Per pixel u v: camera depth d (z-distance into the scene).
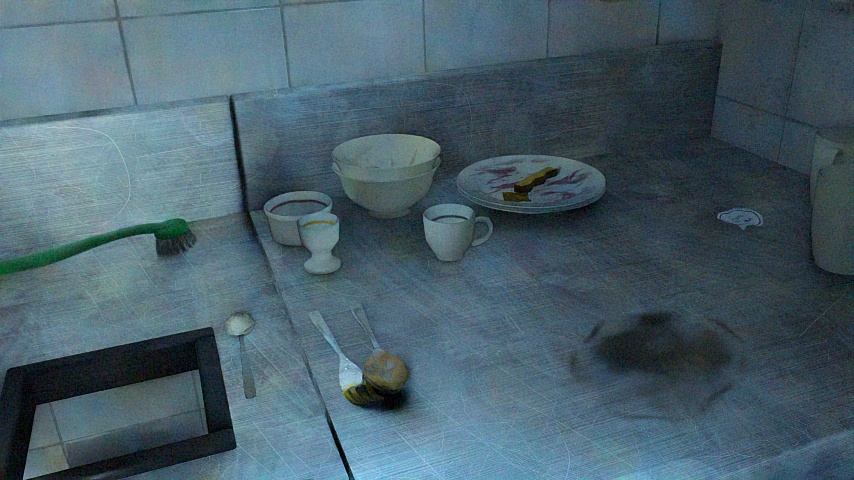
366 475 0.558
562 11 1.125
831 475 0.572
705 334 0.717
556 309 0.769
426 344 0.717
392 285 0.828
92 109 0.947
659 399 0.629
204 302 0.806
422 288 0.819
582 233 0.936
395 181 0.931
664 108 1.217
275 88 1.018
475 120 1.103
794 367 0.664
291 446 0.590
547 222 0.970
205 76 0.980
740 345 0.699
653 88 1.194
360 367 0.686
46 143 0.908
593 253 0.884
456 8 1.064
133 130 0.938
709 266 0.844
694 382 0.649
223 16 0.958
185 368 0.735
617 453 0.571
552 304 0.778
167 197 0.987
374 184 0.934
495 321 0.751
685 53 1.189
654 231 0.934
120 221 0.978
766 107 1.168
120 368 0.710
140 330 0.758
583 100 1.156
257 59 0.995
